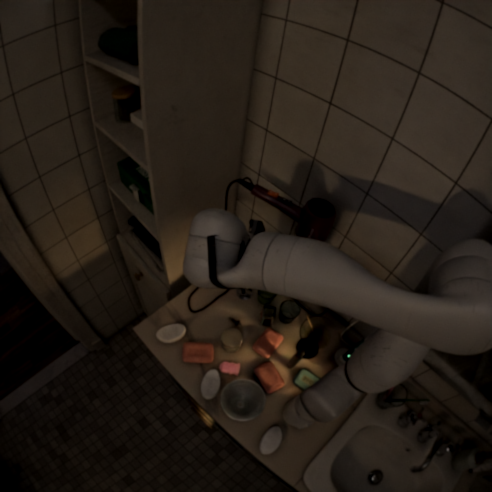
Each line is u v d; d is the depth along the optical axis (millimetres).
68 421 1327
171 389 1571
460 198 478
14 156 674
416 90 433
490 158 391
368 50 451
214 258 362
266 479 1293
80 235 1084
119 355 1647
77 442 1260
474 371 452
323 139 652
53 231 963
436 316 228
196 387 824
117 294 1511
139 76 487
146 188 864
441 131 442
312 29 498
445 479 622
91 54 613
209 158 785
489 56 292
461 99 378
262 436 738
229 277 354
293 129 697
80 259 1158
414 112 462
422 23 343
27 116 634
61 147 795
